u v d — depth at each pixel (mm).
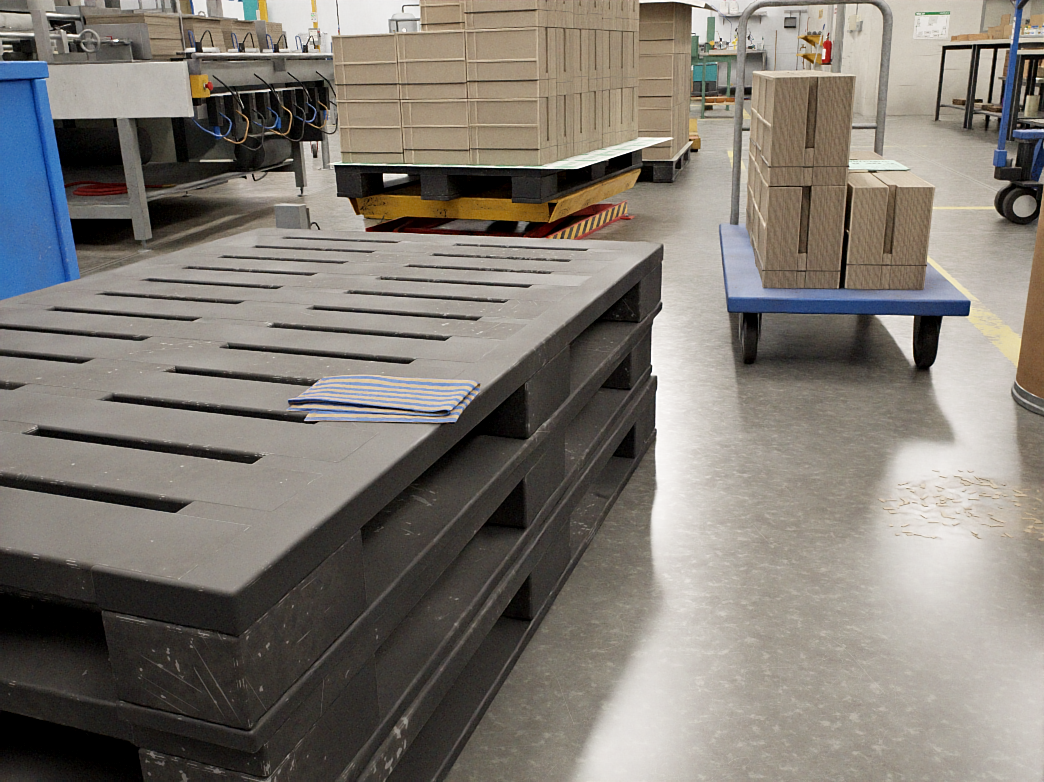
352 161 4450
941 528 1780
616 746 1239
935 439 2187
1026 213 4786
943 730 1252
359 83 4312
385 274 1845
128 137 4500
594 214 4898
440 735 1234
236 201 6373
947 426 2260
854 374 2641
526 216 4318
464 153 4227
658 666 1399
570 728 1275
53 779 988
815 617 1510
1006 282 3630
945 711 1288
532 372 1351
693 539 1764
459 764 1215
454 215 4455
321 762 909
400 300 1640
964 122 10568
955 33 12673
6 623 989
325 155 8116
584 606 1557
